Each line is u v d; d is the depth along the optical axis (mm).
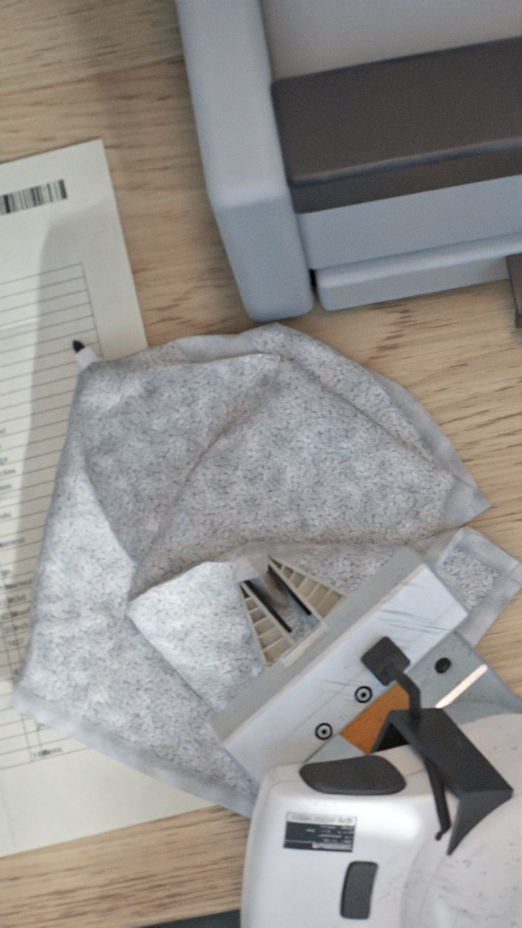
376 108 861
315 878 751
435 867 746
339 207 892
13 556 1024
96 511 1006
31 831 1008
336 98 861
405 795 749
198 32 863
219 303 1043
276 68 898
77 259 1043
